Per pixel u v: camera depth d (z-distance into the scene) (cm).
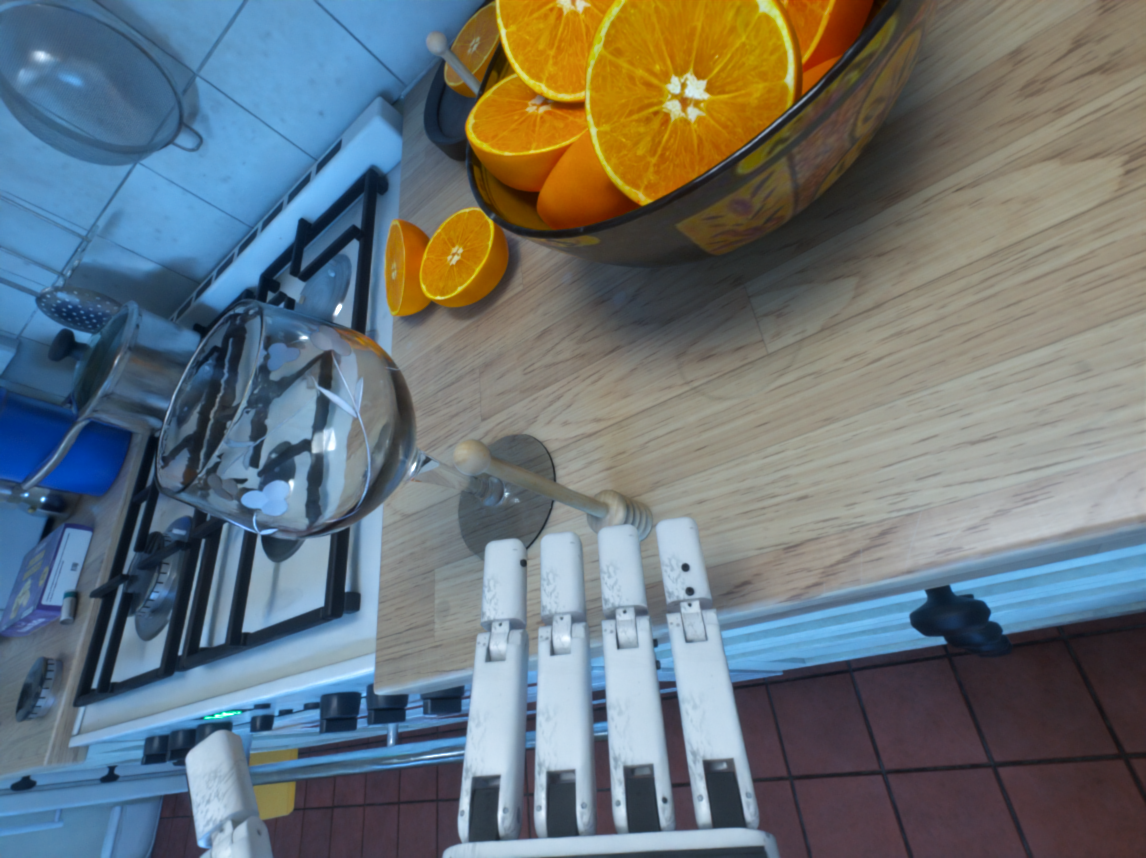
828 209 25.5
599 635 25.6
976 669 87.0
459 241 38.5
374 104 59.3
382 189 62.0
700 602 17.3
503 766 14.8
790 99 16.7
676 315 28.9
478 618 30.4
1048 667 82.2
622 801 13.7
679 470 25.8
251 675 46.8
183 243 76.7
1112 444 17.0
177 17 54.1
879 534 20.0
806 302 24.7
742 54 16.6
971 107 23.0
